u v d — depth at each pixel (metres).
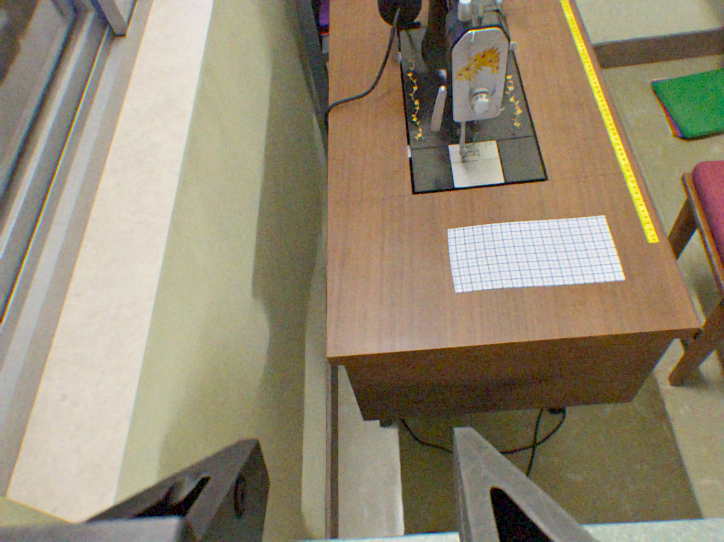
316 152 1.559
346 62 0.980
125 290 0.530
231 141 0.797
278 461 0.890
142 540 0.085
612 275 0.699
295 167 1.243
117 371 0.485
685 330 0.656
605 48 1.942
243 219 0.820
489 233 0.754
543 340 0.666
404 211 0.791
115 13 0.706
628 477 1.288
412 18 0.877
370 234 0.776
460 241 0.752
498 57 0.674
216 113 0.744
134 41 0.722
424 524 1.284
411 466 1.355
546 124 0.848
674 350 1.434
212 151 0.715
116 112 0.660
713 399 1.359
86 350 0.500
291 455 0.975
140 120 0.658
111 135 0.644
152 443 0.493
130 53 0.708
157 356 0.516
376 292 0.726
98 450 0.449
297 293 1.144
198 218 0.647
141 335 0.502
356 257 0.758
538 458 1.332
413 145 0.854
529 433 1.365
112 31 0.729
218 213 0.716
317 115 1.641
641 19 1.873
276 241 1.007
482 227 0.760
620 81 1.968
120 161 0.625
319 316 1.372
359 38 1.012
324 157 1.706
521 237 0.745
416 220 0.780
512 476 0.119
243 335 0.771
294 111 1.291
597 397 0.829
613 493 1.274
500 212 0.771
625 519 1.244
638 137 1.823
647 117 1.865
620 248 0.719
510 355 0.707
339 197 0.818
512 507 0.116
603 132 0.827
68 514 0.425
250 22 0.966
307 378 1.166
